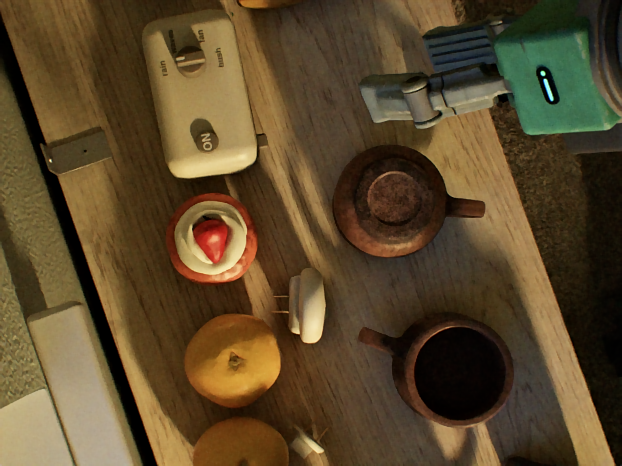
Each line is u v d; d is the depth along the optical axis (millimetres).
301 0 1056
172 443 1061
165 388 1063
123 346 1063
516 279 1080
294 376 1068
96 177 1067
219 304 1068
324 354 1070
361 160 994
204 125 988
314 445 1034
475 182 1082
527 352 1078
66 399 782
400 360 1013
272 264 1071
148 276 1066
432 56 694
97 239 1065
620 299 1628
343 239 1075
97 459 782
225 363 996
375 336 1004
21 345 748
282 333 1069
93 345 789
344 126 1079
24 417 777
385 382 1071
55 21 1071
